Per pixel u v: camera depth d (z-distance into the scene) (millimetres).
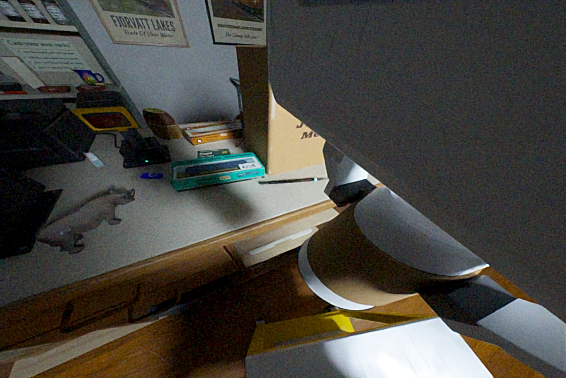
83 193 321
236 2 1426
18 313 188
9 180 256
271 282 950
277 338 623
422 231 51
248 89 298
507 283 1002
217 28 1503
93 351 708
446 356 277
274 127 286
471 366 269
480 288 52
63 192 321
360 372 259
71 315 259
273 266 926
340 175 79
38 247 234
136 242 247
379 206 62
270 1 54
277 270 1004
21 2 964
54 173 366
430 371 263
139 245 243
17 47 1163
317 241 100
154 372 670
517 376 704
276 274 985
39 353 618
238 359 708
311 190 358
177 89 1741
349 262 74
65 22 1068
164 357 704
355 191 80
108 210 248
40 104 364
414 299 914
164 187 345
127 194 286
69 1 1120
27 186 278
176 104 1844
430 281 57
